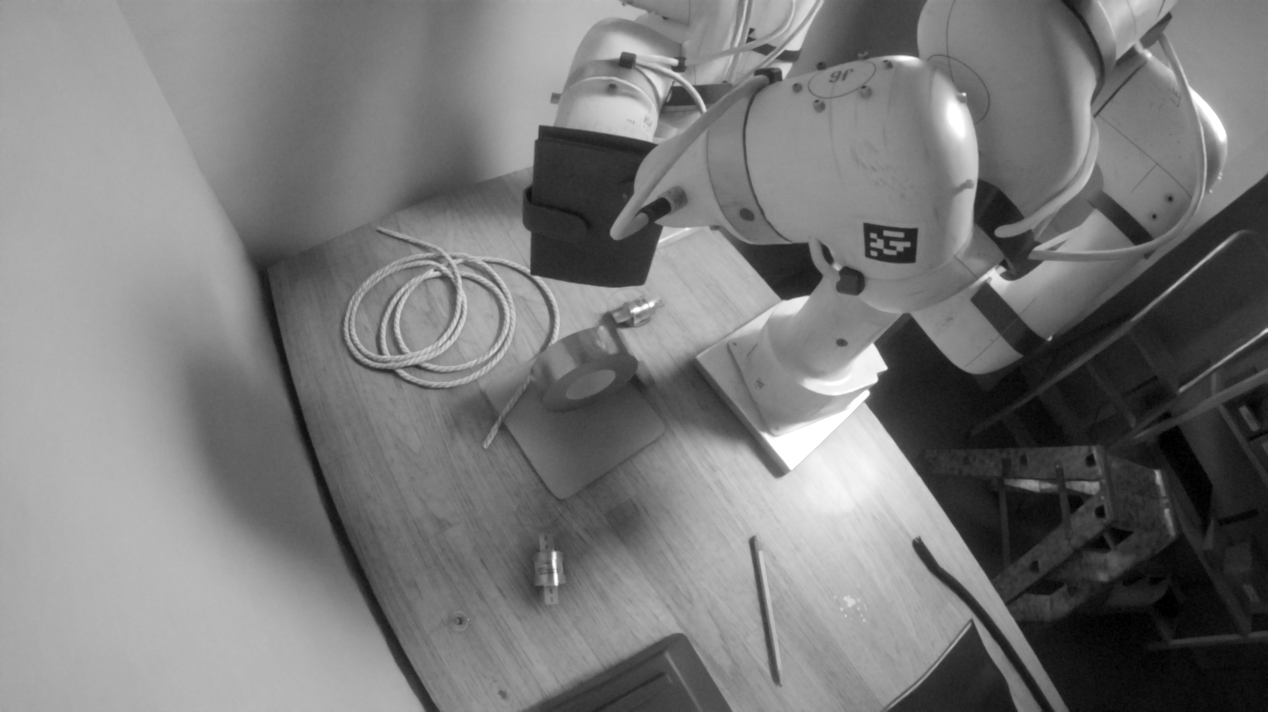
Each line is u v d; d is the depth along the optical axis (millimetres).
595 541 458
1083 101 141
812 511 515
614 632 418
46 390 105
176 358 228
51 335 115
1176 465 1207
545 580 405
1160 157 174
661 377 561
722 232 1310
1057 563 882
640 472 502
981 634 468
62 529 93
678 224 244
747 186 191
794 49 399
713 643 428
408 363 494
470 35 474
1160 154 174
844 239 187
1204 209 866
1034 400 1965
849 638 449
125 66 220
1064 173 165
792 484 526
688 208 223
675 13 320
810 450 531
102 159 178
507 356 536
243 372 353
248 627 182
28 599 70
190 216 319
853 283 200
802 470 537
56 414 107
